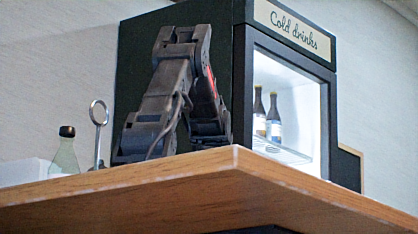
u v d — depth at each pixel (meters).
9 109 3.298
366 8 5.501
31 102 3.384
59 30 3.554
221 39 3.447
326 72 3.780
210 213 1.291
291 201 1.216
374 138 5.301
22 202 1.270
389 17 5.716
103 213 1.309
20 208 1.298
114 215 1.319
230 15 3.451
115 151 1.428
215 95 1.848
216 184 1.143
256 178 1.113
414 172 5.620
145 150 1.431
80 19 3.651
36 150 3.363
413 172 5.610
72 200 1.242
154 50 1.672
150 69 3.627
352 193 1.265
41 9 3.499
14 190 1.284
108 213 1.308
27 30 3.427
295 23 3.661
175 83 1.560
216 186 1.152
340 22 5.228
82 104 3.582
